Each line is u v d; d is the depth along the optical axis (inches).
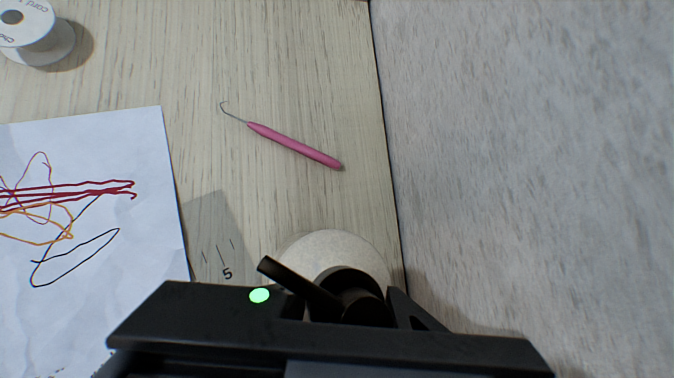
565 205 4.59
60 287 7.72
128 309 7.96
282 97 10.95
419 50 8.99
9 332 7.20
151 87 9.79
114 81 9.52
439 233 8.29
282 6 11.97
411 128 9.75
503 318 5.99
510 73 5.55
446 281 8.03
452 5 7.25
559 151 4.65
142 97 9.63
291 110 10.91
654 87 3.43
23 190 8.11
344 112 11.48
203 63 10.47
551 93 4.74
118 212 8.56
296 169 10.39
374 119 11.76
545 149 4.89
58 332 7.45
